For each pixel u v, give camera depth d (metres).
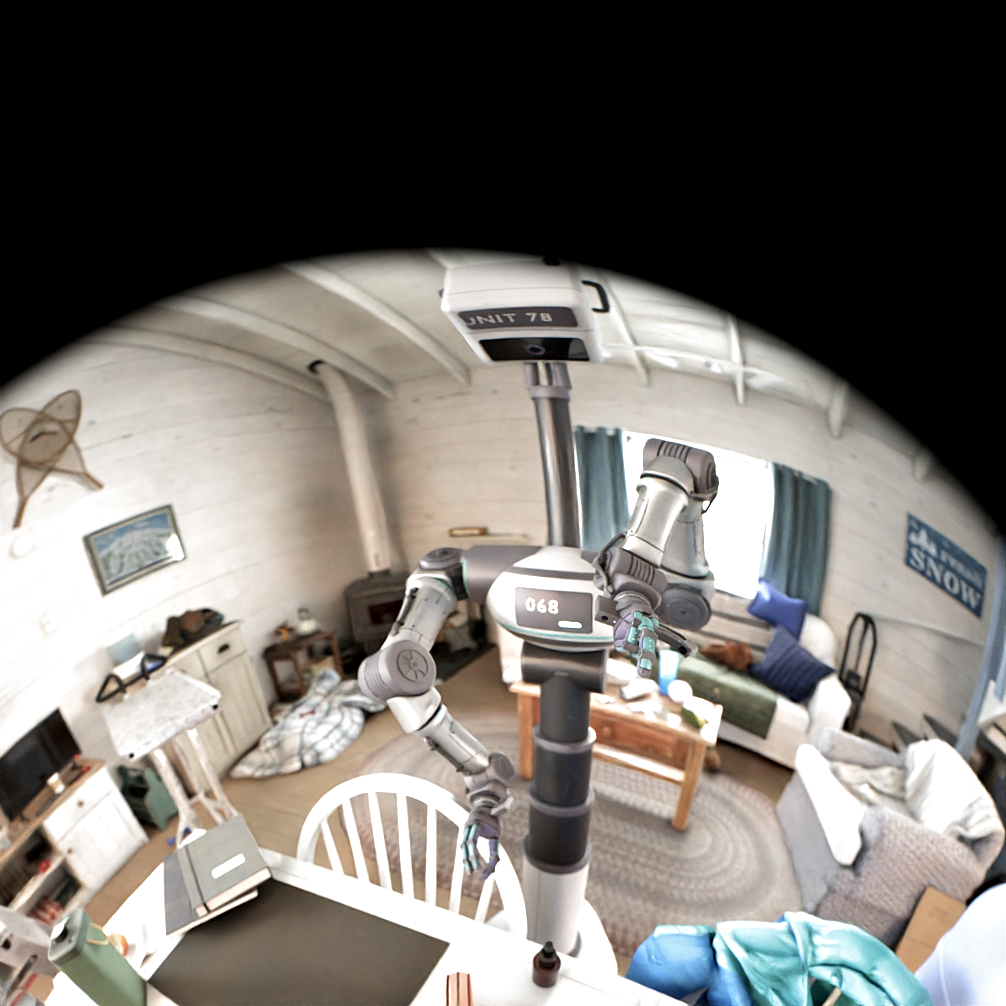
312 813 0.863
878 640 1.470
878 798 1.293
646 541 0.297
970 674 0.969
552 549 0.482
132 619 1.830
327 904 0.807
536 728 0.803
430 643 0.575
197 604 2.135
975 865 0.844
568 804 0.868
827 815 1.318
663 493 0.253
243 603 2.412
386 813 2.124
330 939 0.762
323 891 0.829
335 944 0.756
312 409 1.516
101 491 1.044
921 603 0.944
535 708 1.826
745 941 0.557
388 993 0.692
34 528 0.895
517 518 2.327
